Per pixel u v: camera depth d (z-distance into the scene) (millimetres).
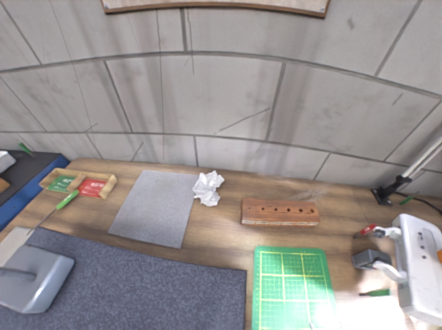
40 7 198
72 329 157
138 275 214
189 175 471
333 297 262
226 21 218
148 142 450
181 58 270
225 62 271
